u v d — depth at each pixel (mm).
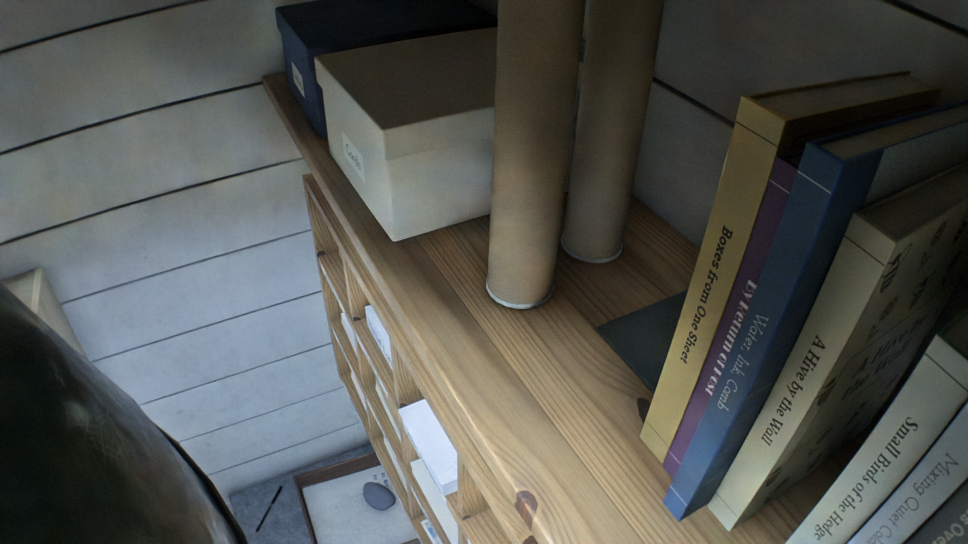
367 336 795
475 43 618
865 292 212
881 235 199
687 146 519
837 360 234
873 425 383
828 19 355
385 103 496
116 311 942
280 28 726
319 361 1238
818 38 367
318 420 1341
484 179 542
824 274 229
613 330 454
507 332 452
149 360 1029
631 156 459
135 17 710
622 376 421
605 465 364
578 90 530
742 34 426
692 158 518
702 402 313
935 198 226
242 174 927
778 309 229
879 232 199
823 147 197
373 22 672
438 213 538
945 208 220
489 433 382
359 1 746
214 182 909
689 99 506
